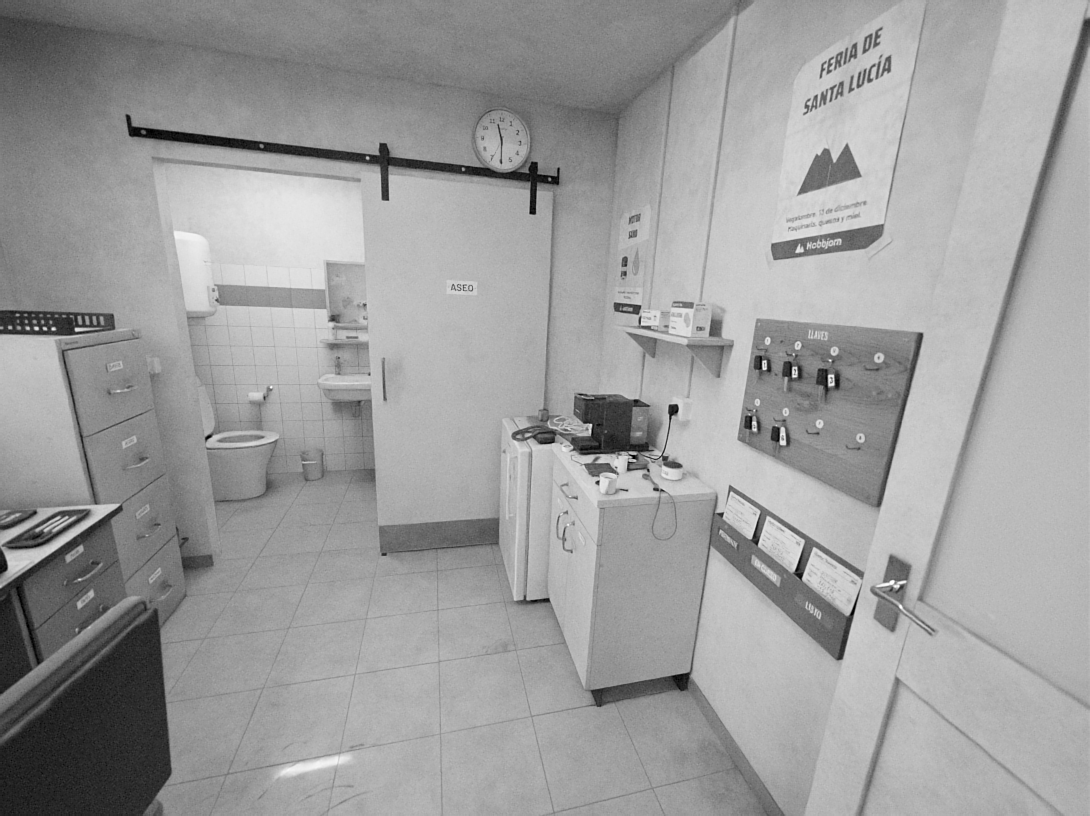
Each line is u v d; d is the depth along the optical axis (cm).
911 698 86.4
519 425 243.1
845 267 111.8
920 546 83.0
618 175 245.3
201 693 172.3
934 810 82.7
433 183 224.9
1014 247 69.0
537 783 146.4
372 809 136.8
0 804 57.5
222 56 196.8
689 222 178.8
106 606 153.9
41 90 185.5
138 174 199.8
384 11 162.3
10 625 125.2
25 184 191.5
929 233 92.9
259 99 203.6
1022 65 67.7
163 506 204.0
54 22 180.1
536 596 228.6
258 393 348.0
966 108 86.1
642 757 156.3
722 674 162.7
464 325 245.9
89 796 71.3
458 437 260.8
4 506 156.8
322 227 338.3
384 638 203.7
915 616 78.3
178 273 219.4
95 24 180.1
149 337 215.9
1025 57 67.3
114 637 75.6
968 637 75.8
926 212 93.4
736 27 149.8
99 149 194.5
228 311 336.7
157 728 85.2
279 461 372.1
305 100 207.8
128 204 201.5
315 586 236.4
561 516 198.4
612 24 163.4
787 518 131.5
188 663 185.6
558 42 176.7
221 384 347.7
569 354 269.7
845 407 110.3
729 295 155.5
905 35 96.7
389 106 216.4
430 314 240.1
